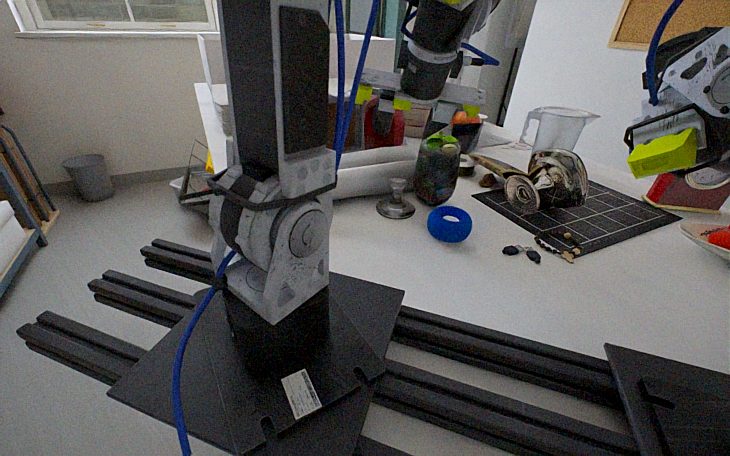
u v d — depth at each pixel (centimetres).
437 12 31.2
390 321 33.4
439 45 33.6
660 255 50.0
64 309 154.2
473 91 41.2
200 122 265.6
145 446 106.3
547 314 39.4
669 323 38.6
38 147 230.8
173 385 24.1
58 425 111.1
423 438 27.5
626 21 152.7
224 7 19.3
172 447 106.2
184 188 218.8
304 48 18.5
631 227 56.1
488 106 383.0
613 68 162.2
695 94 28.0
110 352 30.9
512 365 32.0
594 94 172.3
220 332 30.7
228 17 19.3
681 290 43.5
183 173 278.3
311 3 18.2
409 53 36.3
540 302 41.1
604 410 29.8
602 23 162.5
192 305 35.6
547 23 186.9
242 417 24.3
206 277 41.8
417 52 35.2
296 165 20.5
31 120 222.1
